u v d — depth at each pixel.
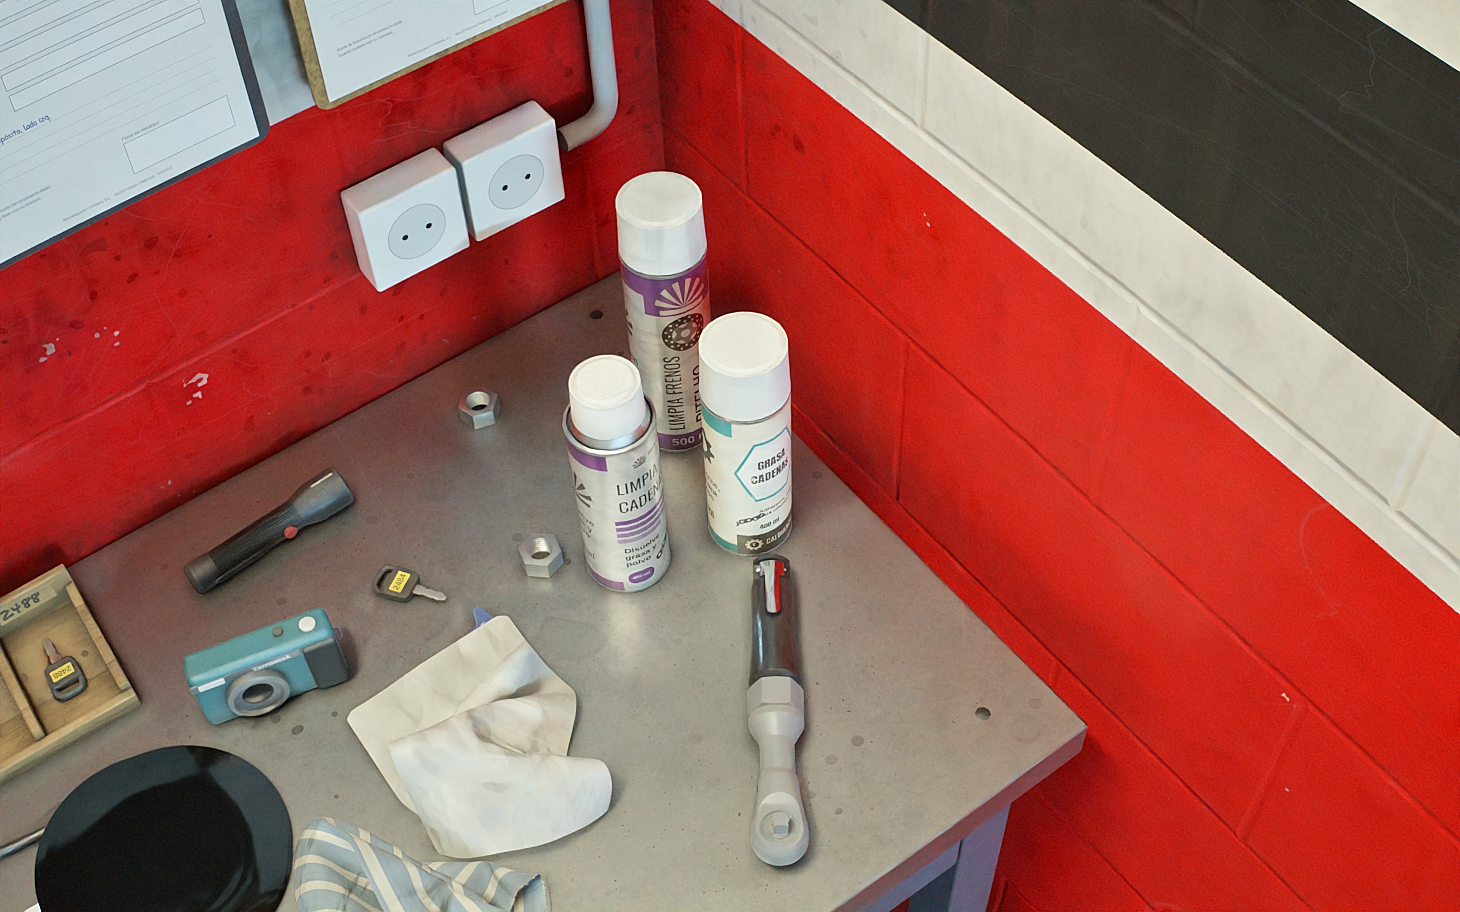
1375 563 0.919
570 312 1.477
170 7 1.015
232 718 1.218
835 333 1.347
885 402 1.333
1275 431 0.941
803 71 1.187
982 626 1.253
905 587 1.278
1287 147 0.822
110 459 1.279
